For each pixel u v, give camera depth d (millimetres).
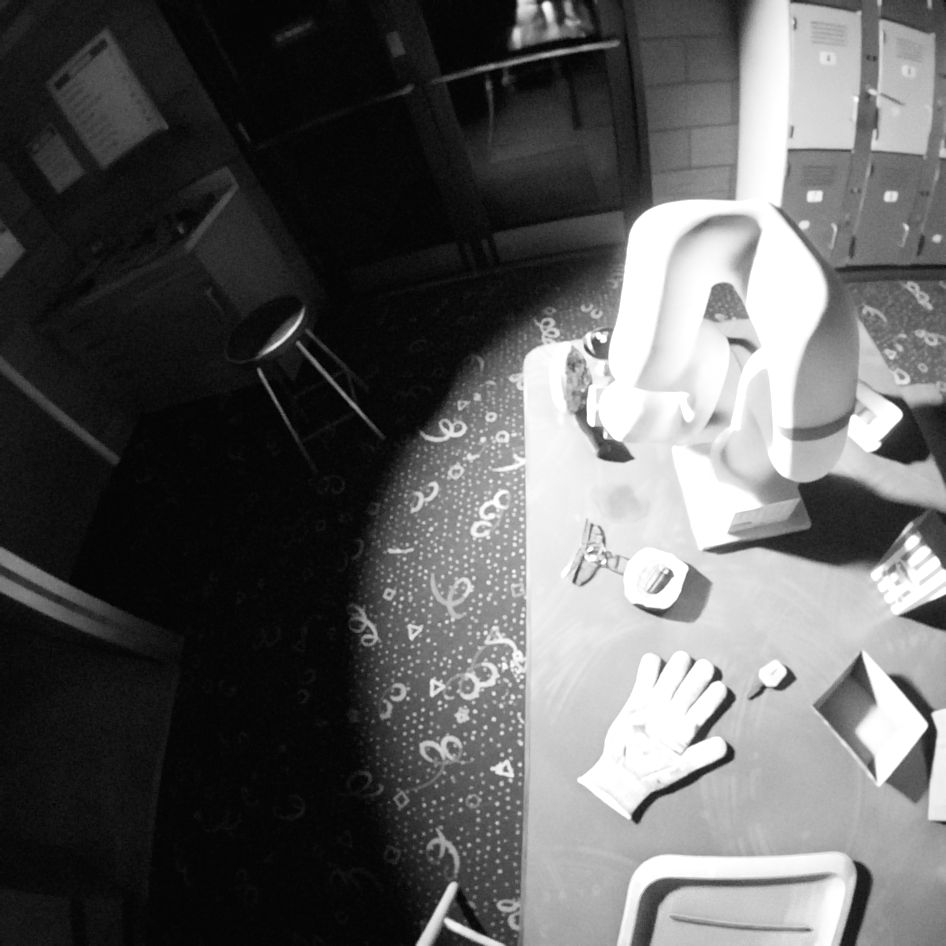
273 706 1498
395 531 1754
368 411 2135
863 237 1540
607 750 571
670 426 531
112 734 1580
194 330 2109
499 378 2019
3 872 724
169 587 1921
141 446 2585
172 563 1993
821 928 340
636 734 569
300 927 1052
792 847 429
